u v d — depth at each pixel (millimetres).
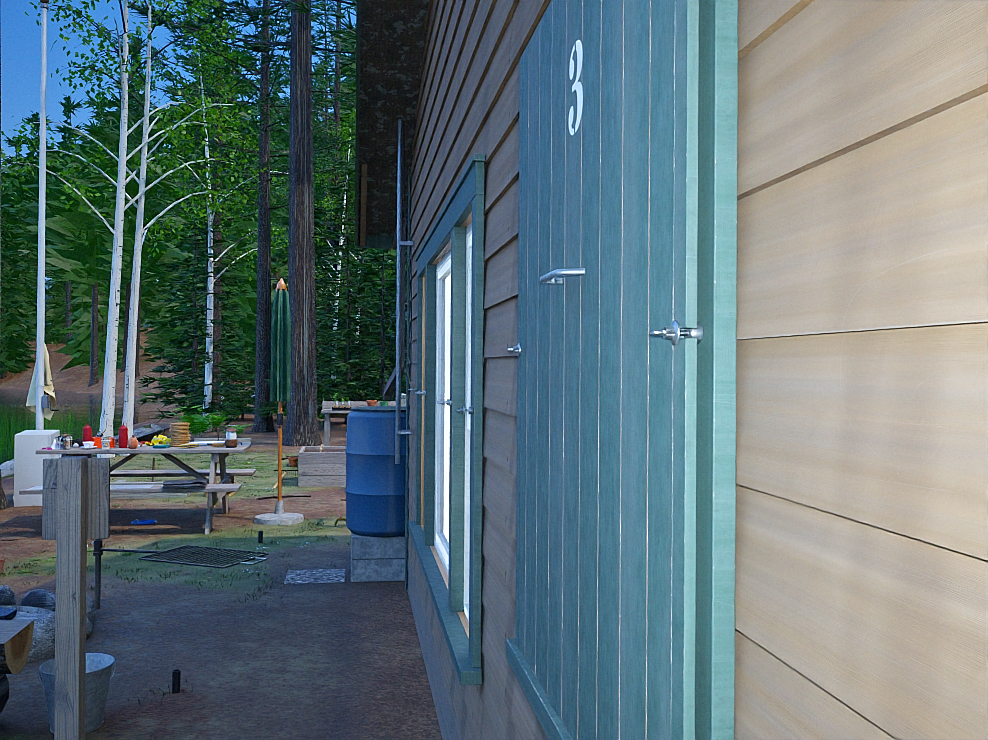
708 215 900
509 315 2247
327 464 11533
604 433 1176
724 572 884
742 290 887
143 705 4069
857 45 691
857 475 680
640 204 1035
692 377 891
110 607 5712
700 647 911
